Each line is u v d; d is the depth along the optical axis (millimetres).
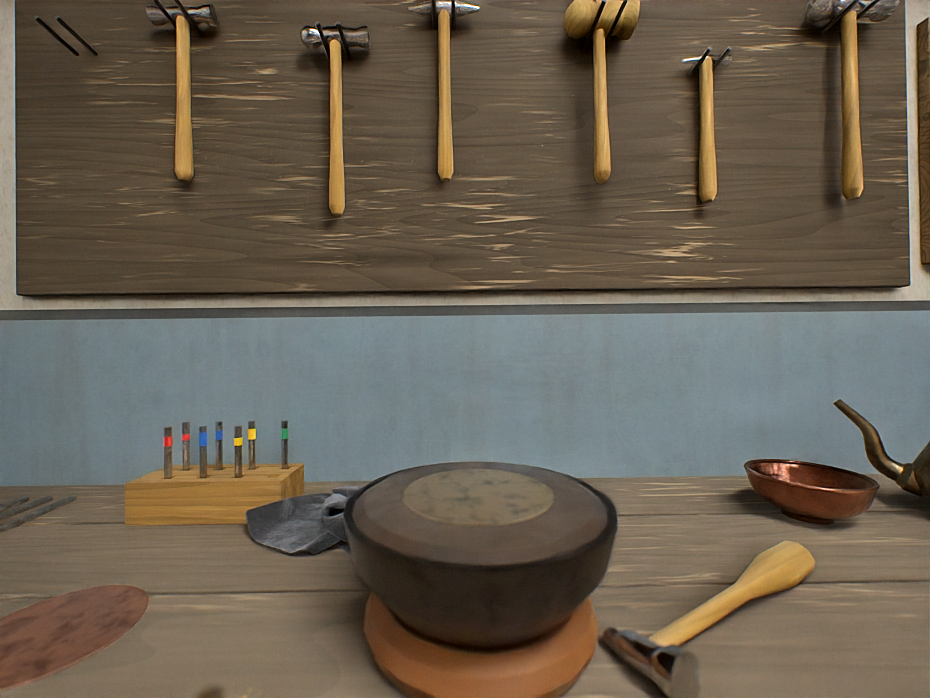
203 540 463
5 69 674
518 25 661
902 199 665
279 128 656
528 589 218
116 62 654
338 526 430
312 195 656
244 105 656
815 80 665
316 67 657
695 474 680
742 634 301
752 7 664
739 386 682
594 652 285
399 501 302
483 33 660
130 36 655
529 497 304
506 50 660
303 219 655
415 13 641
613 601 342
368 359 676
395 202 657
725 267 661
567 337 680
